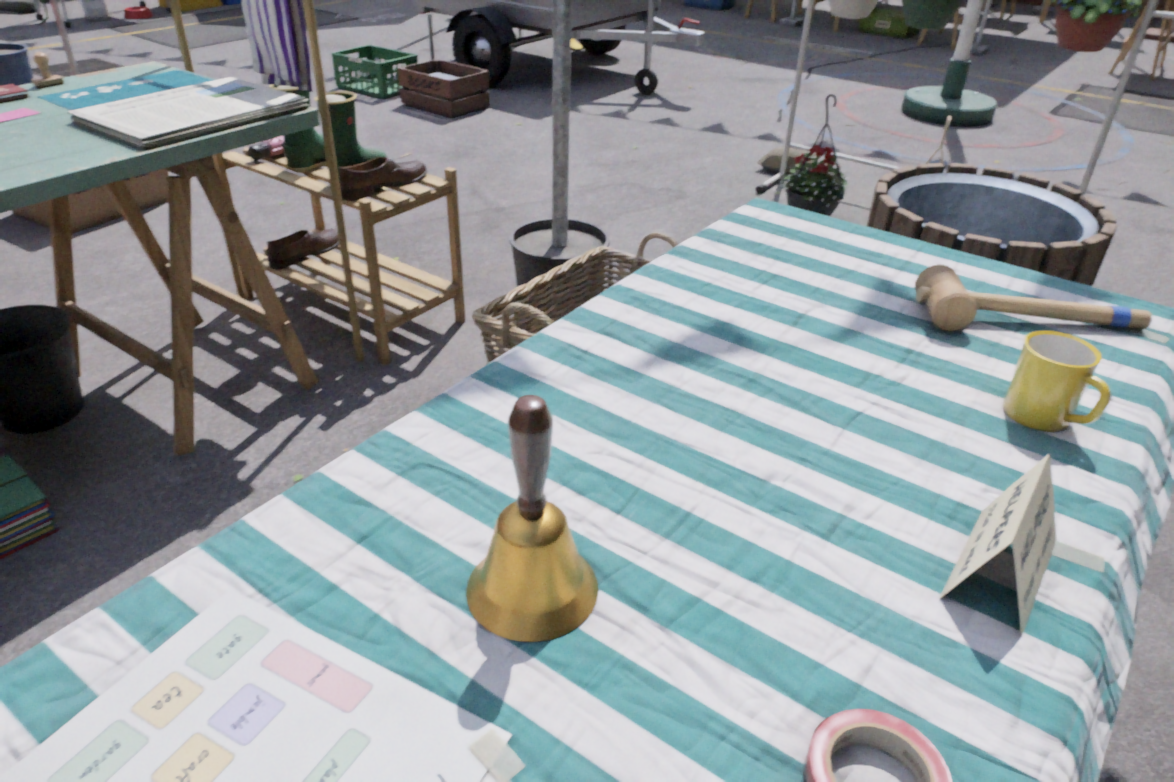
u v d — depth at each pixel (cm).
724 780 60.8
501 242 316.3
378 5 715.9
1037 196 177.9
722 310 120.7
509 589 70.2
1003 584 77.7
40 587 169.2
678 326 116.4
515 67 545.6
